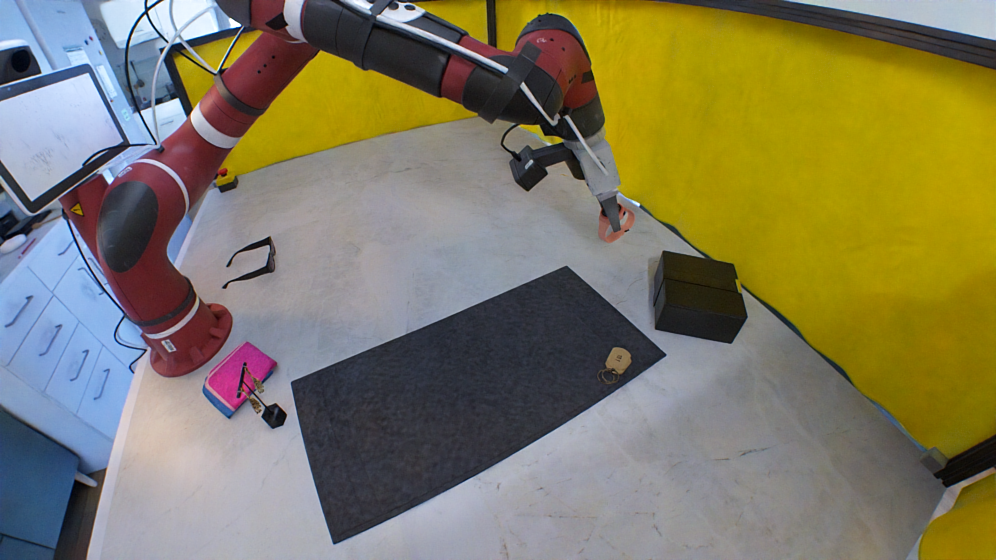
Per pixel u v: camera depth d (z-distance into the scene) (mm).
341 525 423
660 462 479
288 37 456
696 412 534
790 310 652
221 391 563
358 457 499
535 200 1034
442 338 668
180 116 3488
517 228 930
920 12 552
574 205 1009
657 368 603
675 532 403
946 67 293
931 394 406
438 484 470
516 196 1054
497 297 743
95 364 1167
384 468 487
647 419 533
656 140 870
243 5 332
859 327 512
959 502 339
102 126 435
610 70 921
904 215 399
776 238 636
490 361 627
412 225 960
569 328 676
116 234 423
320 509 441
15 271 854
